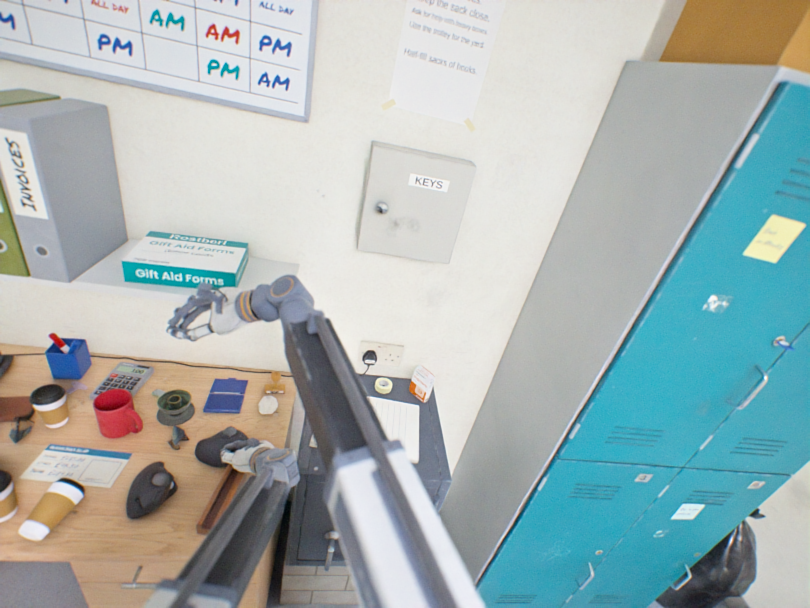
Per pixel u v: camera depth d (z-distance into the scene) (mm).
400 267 1191
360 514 408
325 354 584
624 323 836
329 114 958
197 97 903
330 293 1218
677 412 956
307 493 1067
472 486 1501
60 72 870
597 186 990
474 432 1552
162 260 915
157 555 829
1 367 1108
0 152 720
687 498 1165
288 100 925
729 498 1182
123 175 991
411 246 1081
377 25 874
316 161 1012
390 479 416
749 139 632
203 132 956
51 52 841
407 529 386
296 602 1415
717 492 1161
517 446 1208
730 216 691
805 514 1529
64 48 839
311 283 1194
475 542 1409
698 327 819
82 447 986
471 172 990
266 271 1079
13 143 713
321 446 515
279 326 1265
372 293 1230
